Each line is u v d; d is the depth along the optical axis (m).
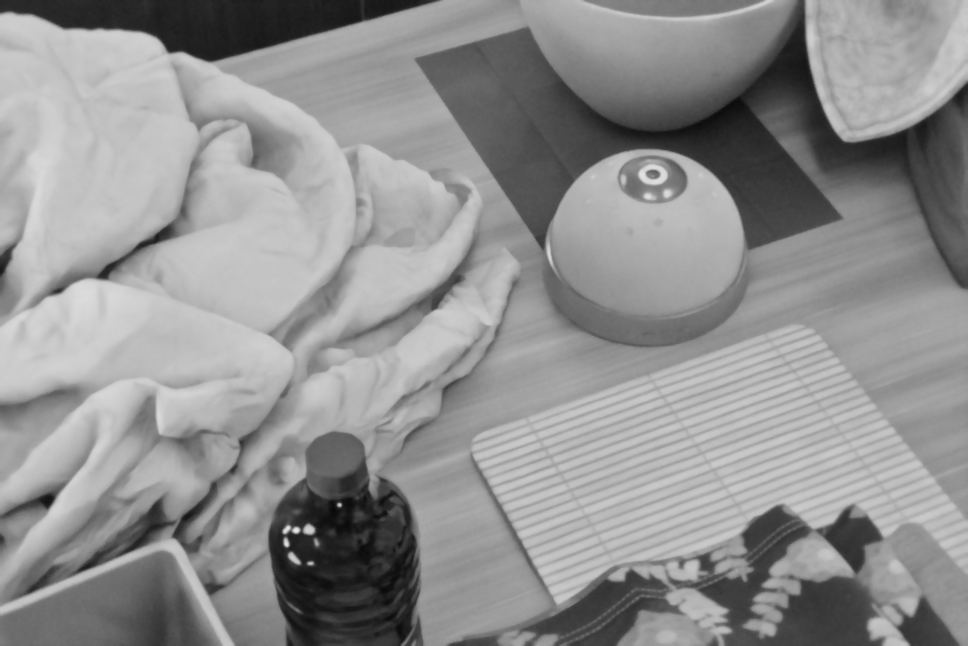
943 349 0.928
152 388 0.737
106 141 0.858
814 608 0.778
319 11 1.435
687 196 0.910
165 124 0.867
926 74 0.972
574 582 0.821
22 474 0.731
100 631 0.745
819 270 0.969
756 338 0.928
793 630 0.774
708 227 0.910
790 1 0.951
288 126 0.940
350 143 1.043
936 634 0.757
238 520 0.803
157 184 0.845
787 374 0.910
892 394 0.906
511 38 1.112
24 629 0.722
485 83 1.081
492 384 0.912
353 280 0.882
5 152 0.845
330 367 0.837
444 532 0.847
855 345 0.930
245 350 0.773
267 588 0.825
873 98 0.962
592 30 0.948
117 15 1.356
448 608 0.817
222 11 1.395
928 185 0.986
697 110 1.006
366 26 1.122
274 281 0.842
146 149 0.860
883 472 0.866
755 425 0.887
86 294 0.787
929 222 0.984
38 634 0.728
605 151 1.037
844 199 1.008
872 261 0.973
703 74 0.965
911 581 0.781
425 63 1.095
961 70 0.953
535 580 0.827
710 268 0.912
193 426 0.743
